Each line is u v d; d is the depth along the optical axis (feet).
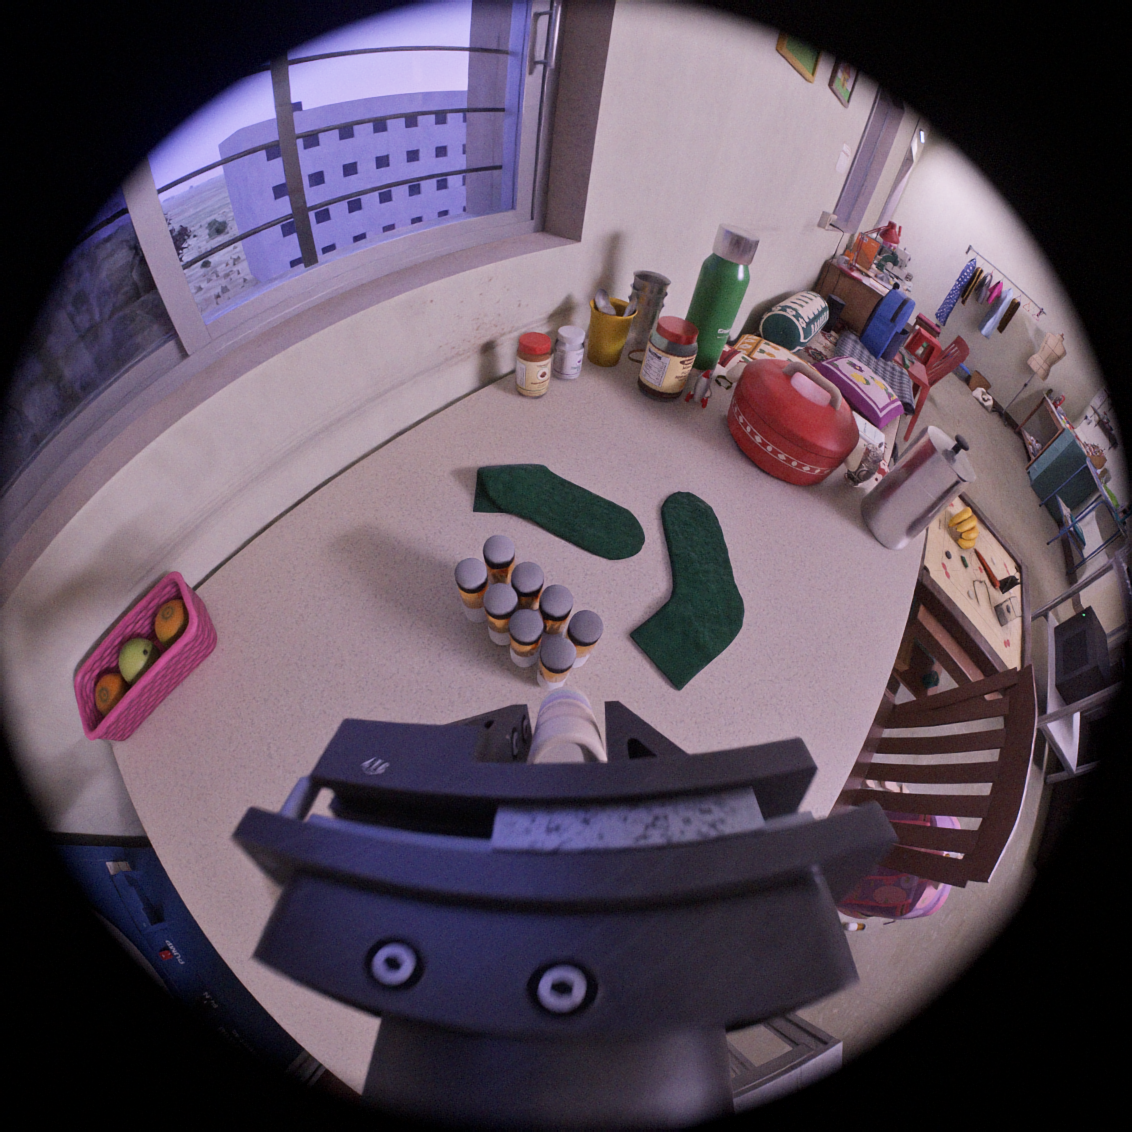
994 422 9.171
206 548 1.363
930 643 3.004
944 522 3.387
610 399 2.085
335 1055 0.554
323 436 1.559
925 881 1.720
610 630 1.458
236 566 1.428
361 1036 0.630
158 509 1.066
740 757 0.190
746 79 1.235
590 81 1.004
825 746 1.280
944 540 3.242
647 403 2.101
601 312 1.919
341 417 1.570
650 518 1.716
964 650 2.740
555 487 1.721
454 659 1.357
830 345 5.062
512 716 0.334
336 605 1.403
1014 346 7.853
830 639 1.507
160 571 1.200
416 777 0.197
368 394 1.602
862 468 1.848
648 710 1.326
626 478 1.813
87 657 0.979
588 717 0.371
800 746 0.187
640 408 2.072
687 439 1.990
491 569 1.247
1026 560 5.605
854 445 1.664
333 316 1.265
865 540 1.804
